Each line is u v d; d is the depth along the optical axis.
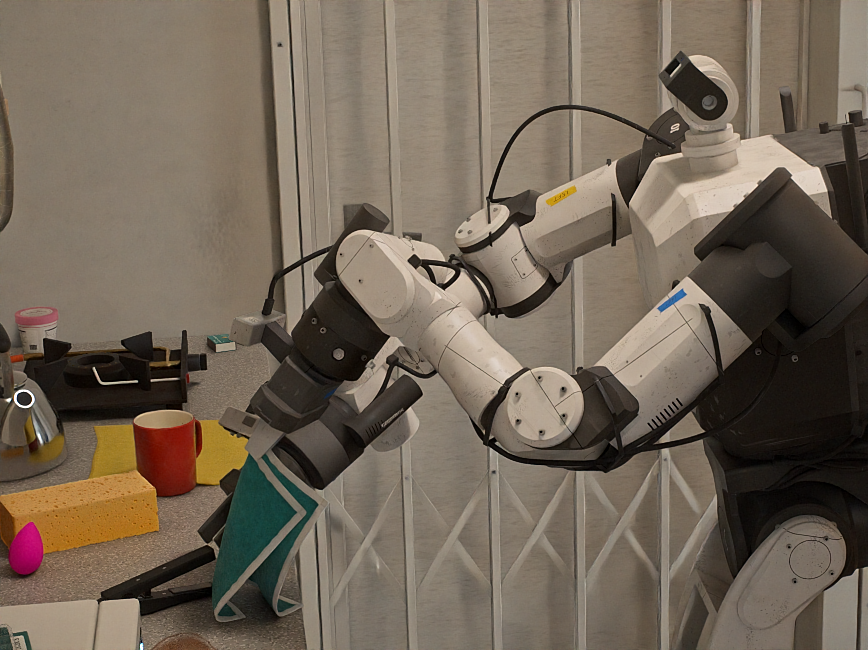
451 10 3.256
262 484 1.952
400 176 3.323
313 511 1.939
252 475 1.956
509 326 3.424
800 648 3.610
